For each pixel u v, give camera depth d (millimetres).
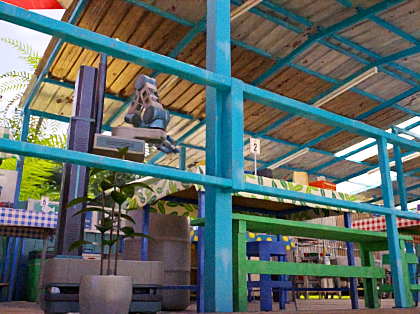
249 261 1961
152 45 5027
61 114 6365
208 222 1685
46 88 5710
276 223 1944
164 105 6314
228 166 1690
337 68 5692
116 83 5709
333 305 4230
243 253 1815
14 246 5371
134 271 1890
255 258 6758
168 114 2342
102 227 1550
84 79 2164
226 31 1929
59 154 1300
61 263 1784
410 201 11573
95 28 4732
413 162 9118
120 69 5470
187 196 2825
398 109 6861
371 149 8317
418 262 3724
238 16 4657
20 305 3731
